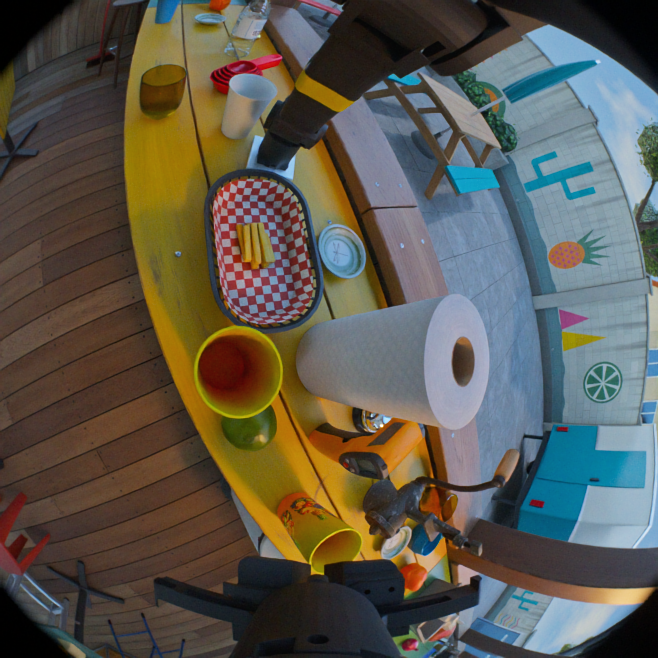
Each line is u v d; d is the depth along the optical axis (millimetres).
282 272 371
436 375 185
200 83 299
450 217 2499
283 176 336
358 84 131
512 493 3417
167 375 1036
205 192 316
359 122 436
